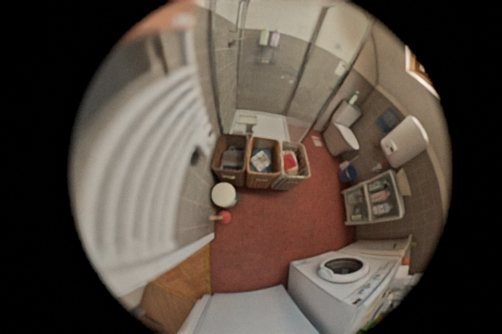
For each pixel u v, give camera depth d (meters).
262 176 0.774
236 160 0.872
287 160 0.926
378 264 0.229
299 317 0.196
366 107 0.867
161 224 0.143
